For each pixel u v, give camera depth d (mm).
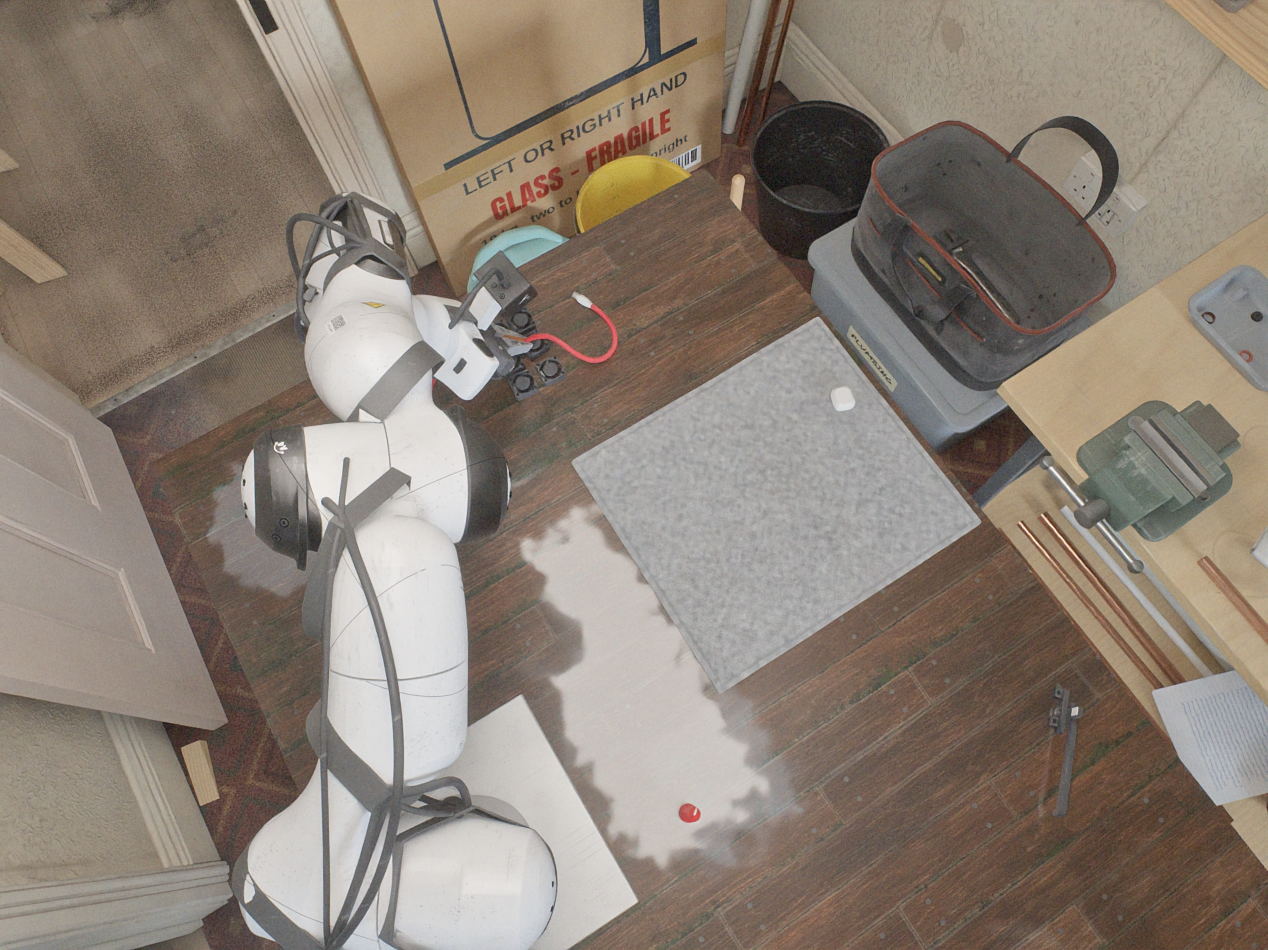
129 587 1730
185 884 1578
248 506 694
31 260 2163
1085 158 1645
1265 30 1078
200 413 2106
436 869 675
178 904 1529
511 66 1731
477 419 1244
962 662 1111
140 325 2196
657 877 1030
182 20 2565
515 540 1180
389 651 616
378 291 842
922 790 1058
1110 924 1002
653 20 1838
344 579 648
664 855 1039
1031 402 1182
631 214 1363
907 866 1029
